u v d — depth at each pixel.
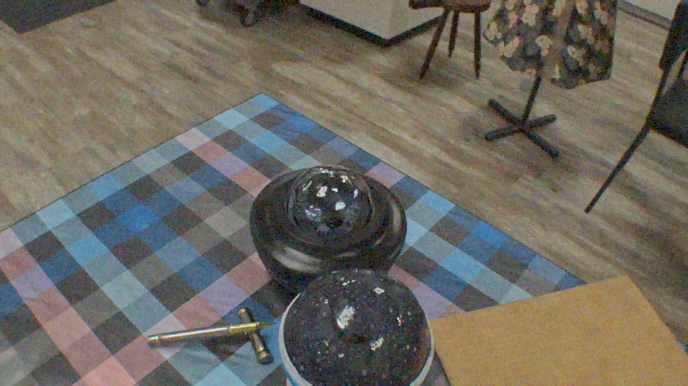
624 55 2.887
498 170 1.980
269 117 0.798
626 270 1.651
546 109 2.340
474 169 1.973
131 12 2.799
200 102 2.170
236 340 0.518
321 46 2.603
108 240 0.598
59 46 2.482
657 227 1.816
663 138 2.264
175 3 2.908
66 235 0.598
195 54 2.469
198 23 2.723
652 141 2.235
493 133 2.105
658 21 3.357
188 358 0.498
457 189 1.882
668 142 2.244
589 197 1.908
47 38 2.543
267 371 0.496
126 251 0.589
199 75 2.328
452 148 2.058
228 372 0.491
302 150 0.745
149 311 0.533
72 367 0.478
